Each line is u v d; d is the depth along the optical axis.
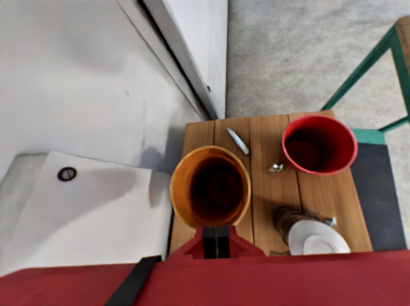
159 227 0.318
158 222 0.315
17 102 0.181
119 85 0.326
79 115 0.247
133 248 0.247
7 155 0.172
